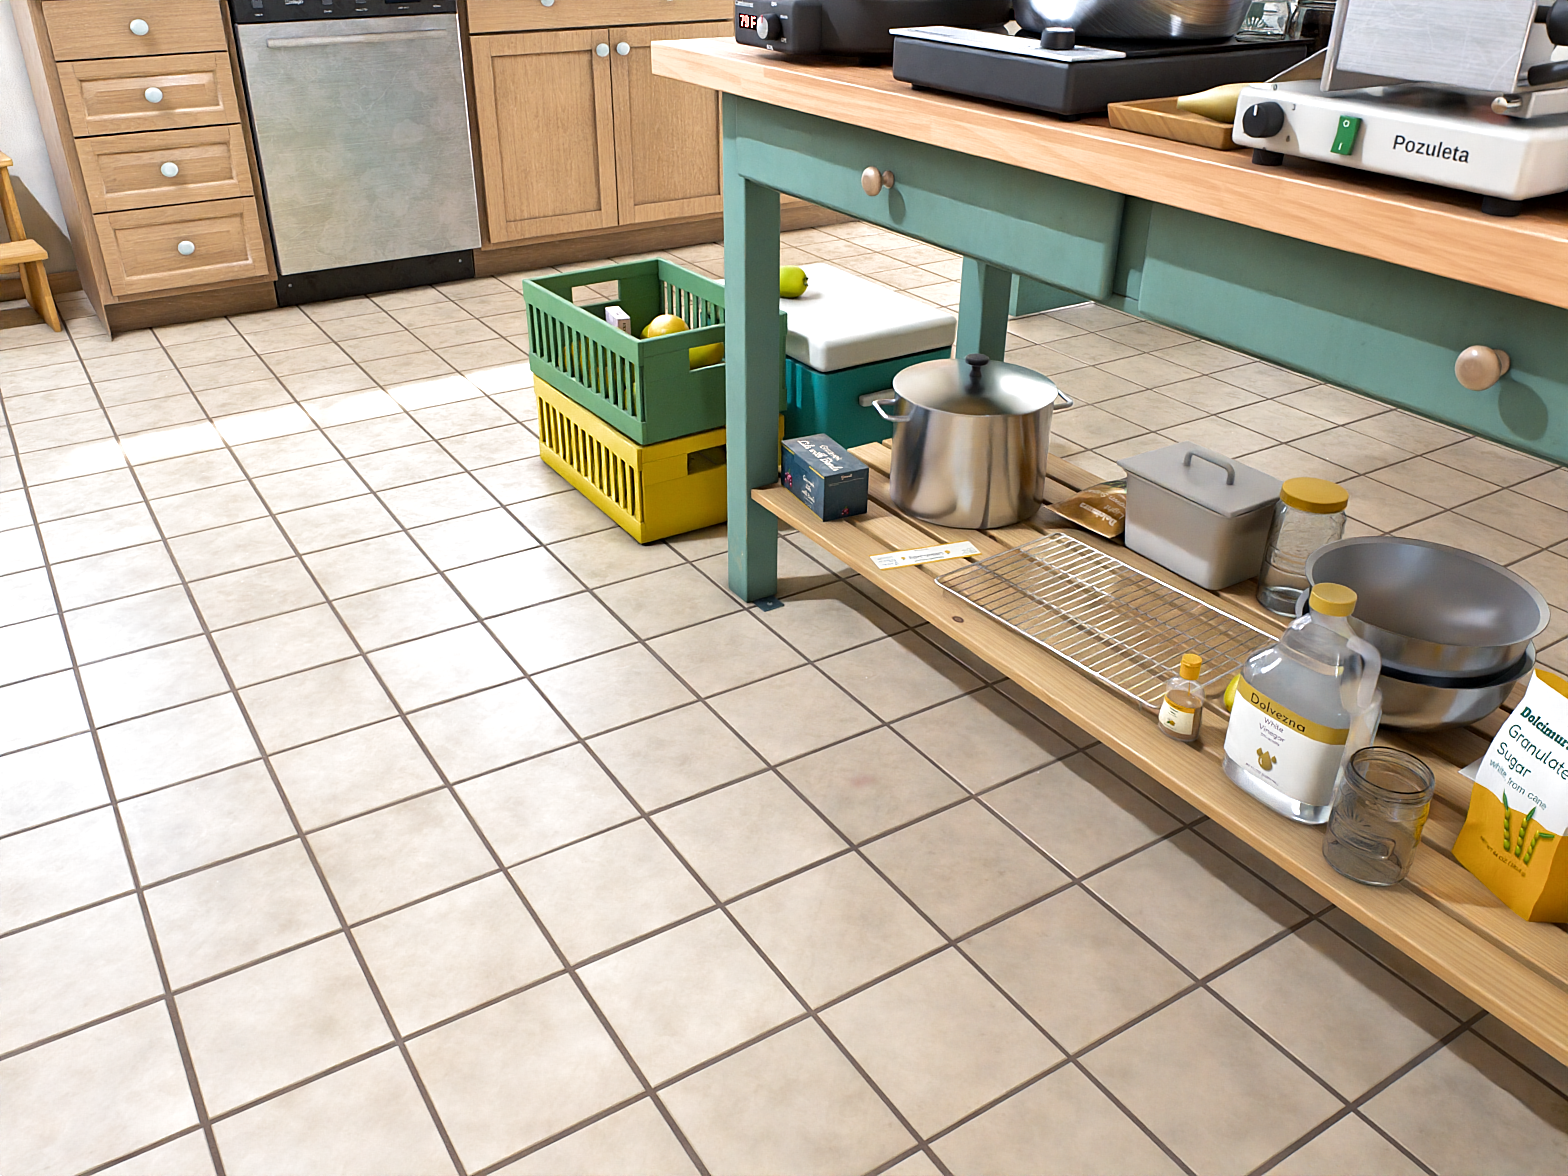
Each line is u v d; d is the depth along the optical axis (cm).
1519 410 98.4
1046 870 163.7
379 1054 137.5
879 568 188.6
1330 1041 139.7
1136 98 127.9
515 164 384.6
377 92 353.5
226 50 331.8
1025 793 177.5
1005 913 157.0
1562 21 88.4
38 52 311.8
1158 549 188.6
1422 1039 139.9
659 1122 130.3
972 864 164.7
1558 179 90.8
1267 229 106.2
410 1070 135.9
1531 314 95.7
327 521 250.6
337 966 148.6
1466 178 92.0
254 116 339.5
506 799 175.7
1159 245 124.1
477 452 280.8
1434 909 126.7
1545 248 87.6
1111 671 164.5
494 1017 142.2
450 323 361.1
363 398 309.3
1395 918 125.6
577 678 202.2
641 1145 127.9
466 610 220.7
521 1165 125.8
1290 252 112.0
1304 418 301.2
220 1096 132.6
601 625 216.5
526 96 377.7
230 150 340.7
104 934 152.8
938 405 192.7
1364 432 293.8
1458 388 102.1
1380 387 108.0
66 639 211.8
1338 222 100.4
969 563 190.2
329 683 200.6
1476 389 97.8
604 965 149.1
